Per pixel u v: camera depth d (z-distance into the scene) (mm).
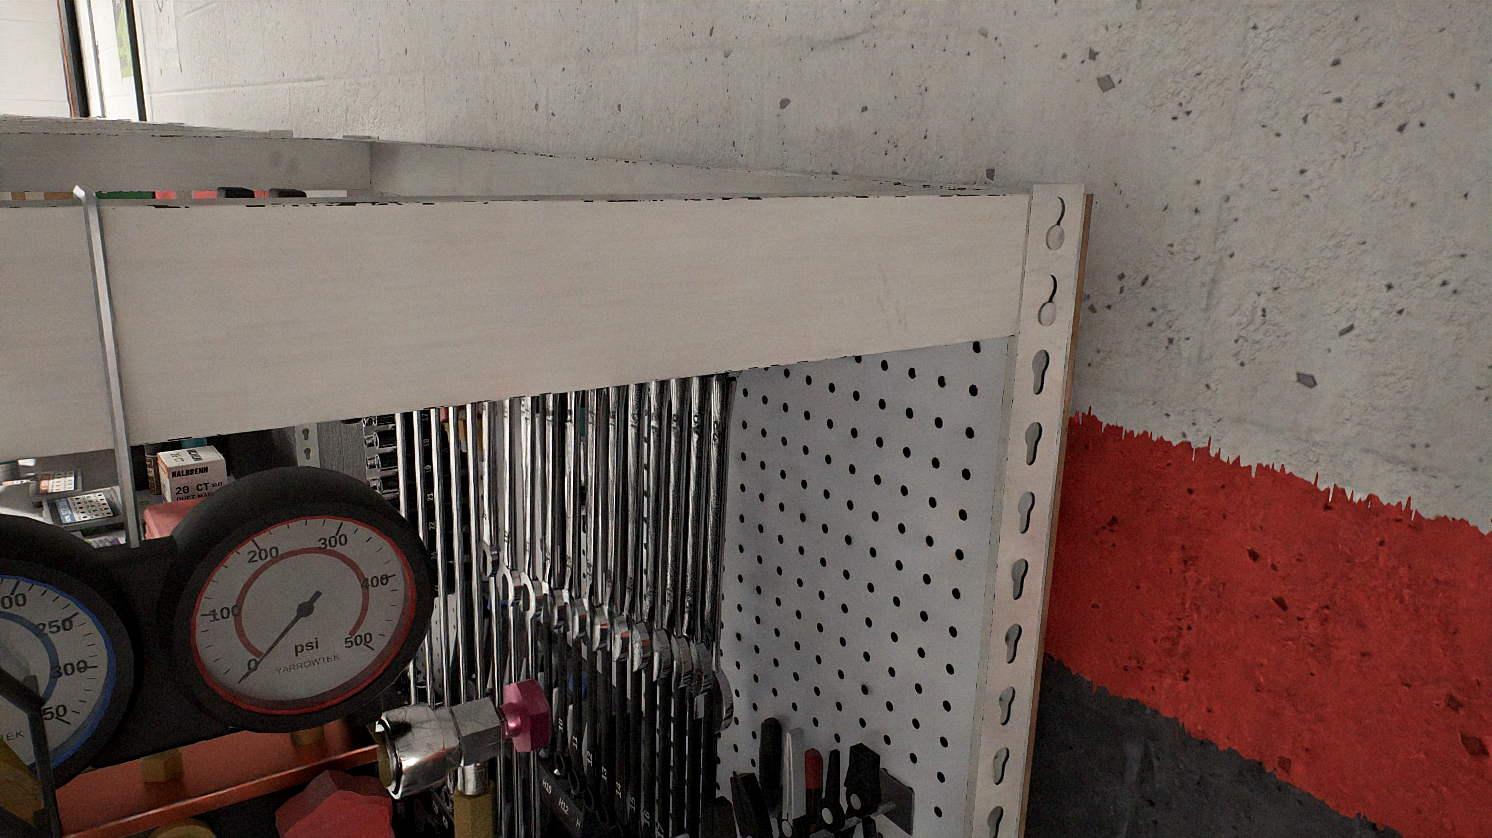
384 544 349
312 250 330
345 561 343
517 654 749
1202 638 587
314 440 2003
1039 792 701
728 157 902
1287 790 557
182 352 316
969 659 642
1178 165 563
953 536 640
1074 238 534
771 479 791
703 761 890
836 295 456
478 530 711
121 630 302
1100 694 650
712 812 628
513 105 1251
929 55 698
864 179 618
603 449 760
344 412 347
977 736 639
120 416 307
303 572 336
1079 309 549
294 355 334
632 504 662
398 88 1582
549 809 1138
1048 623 676
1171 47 557
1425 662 493
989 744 591
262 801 340
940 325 497
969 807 653
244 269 320
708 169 750
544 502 739
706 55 910
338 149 1466
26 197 3346
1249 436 549
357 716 362
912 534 670
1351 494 511
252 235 320
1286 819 560
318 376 340
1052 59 620
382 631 356
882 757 724
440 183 1273
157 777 334
